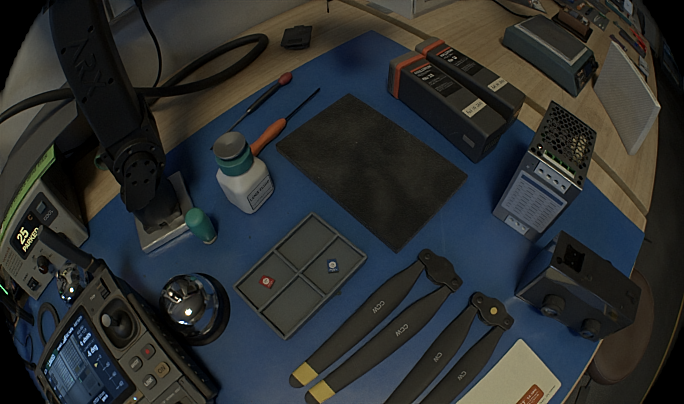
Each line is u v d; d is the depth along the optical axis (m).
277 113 0.483
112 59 0.206
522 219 0.354
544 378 0.283
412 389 0.292
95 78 0.202
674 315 0.848
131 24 0.425
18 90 0.271
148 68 0.518
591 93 0.517
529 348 0.304
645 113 0.357
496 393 0.284
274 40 0.588
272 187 0.401
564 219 0.382
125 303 0.279
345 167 0.416
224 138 0.341
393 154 0.423
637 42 0.739
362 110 0.463
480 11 0.651
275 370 0.311
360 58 0.543
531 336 0.313
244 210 0.392
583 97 0.508
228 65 0.557
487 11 0.654
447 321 0.331
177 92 0.472
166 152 0.461
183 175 0.435
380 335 0.321
